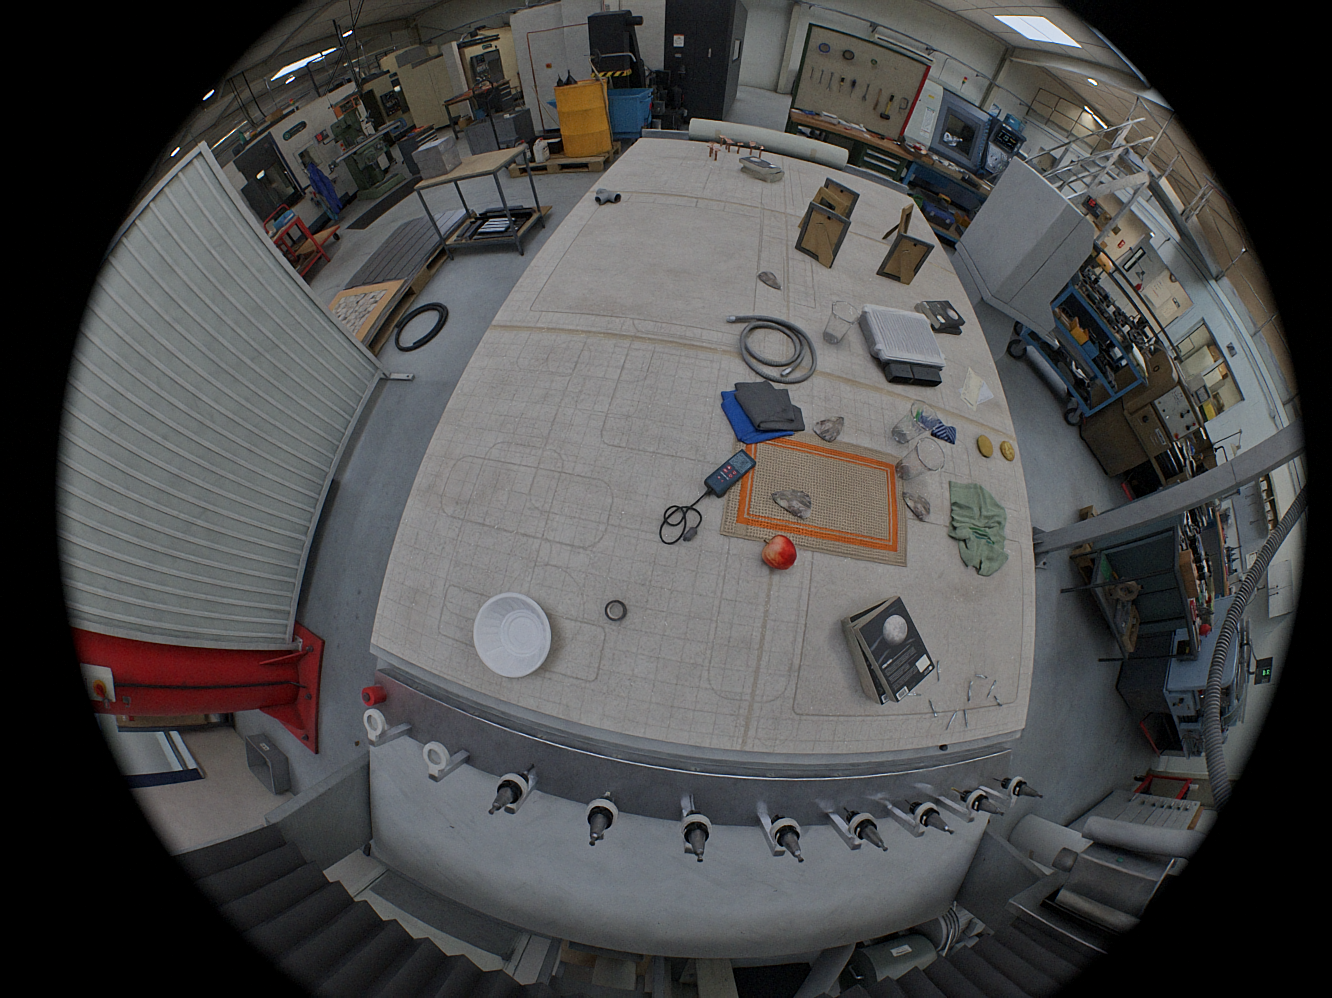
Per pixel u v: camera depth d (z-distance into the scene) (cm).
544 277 102.7
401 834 50.6
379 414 172.2
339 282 223.4
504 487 78.3
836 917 48.1
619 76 236.7
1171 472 116.6
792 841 41.8
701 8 161.8
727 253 109.9
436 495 76.8
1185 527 66.5
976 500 82.6
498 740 60.6
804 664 68.6
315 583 136.3
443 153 135.1
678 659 68.2
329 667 122.4
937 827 40.1
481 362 90.1
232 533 79.9
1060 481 181.4
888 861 54.7
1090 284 120.3
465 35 241.3
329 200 240.4
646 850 57.8
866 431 87.8
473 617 68.3
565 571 72.9
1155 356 104.6
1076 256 76.0
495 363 90.0
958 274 150.2
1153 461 130.9
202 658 51.8
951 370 98.9
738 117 388.5
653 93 295.4
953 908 68.2
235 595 79.9
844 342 98.1
